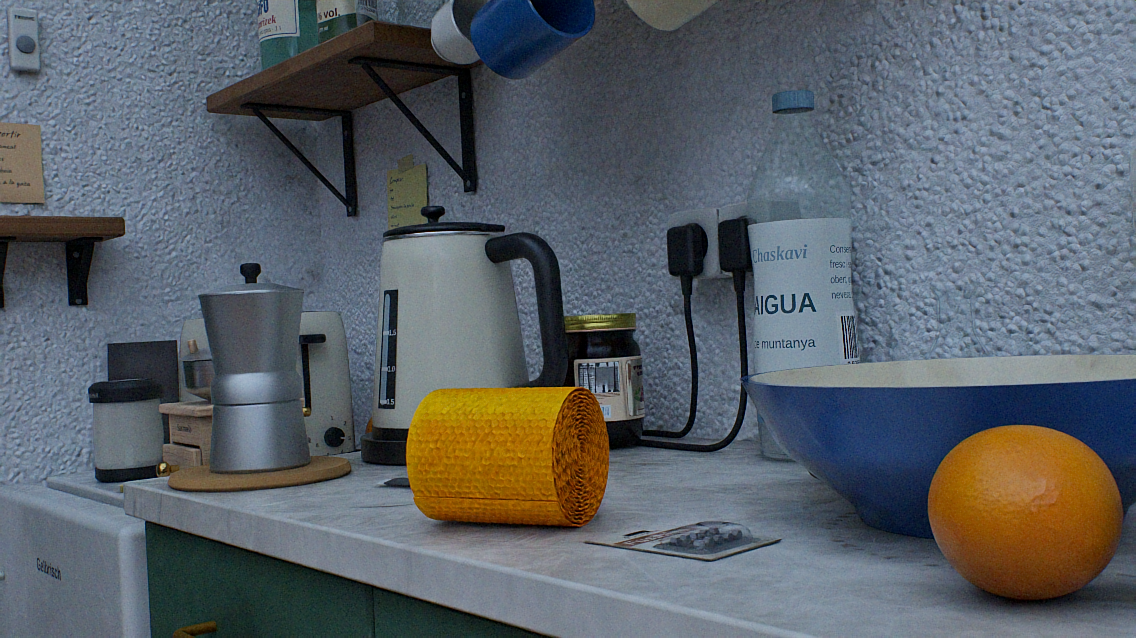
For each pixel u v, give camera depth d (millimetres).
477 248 1068
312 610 784
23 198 1472
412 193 1537
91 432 1519
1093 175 835
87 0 1534
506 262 1100
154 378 1525
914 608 469
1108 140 825
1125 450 537
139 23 1579
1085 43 836
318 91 1503
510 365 1075
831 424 578
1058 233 857
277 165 1702
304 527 758
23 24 1466
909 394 540
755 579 533
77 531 1152
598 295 1261
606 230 1244
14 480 1457
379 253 1616
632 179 1210
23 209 1475
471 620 637
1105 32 824
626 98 1212
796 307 922
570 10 1050
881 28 967
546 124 1316
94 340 1526
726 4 1099
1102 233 832
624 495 802
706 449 1020
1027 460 448
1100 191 832
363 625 731
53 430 1490
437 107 1488
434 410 705
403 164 1550
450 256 1057
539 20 983
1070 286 851
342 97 1550
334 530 728
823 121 1017
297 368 1357
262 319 958
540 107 1323
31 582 1291
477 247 1068
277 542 790
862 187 989
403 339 1057
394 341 1062
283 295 968
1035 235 870
